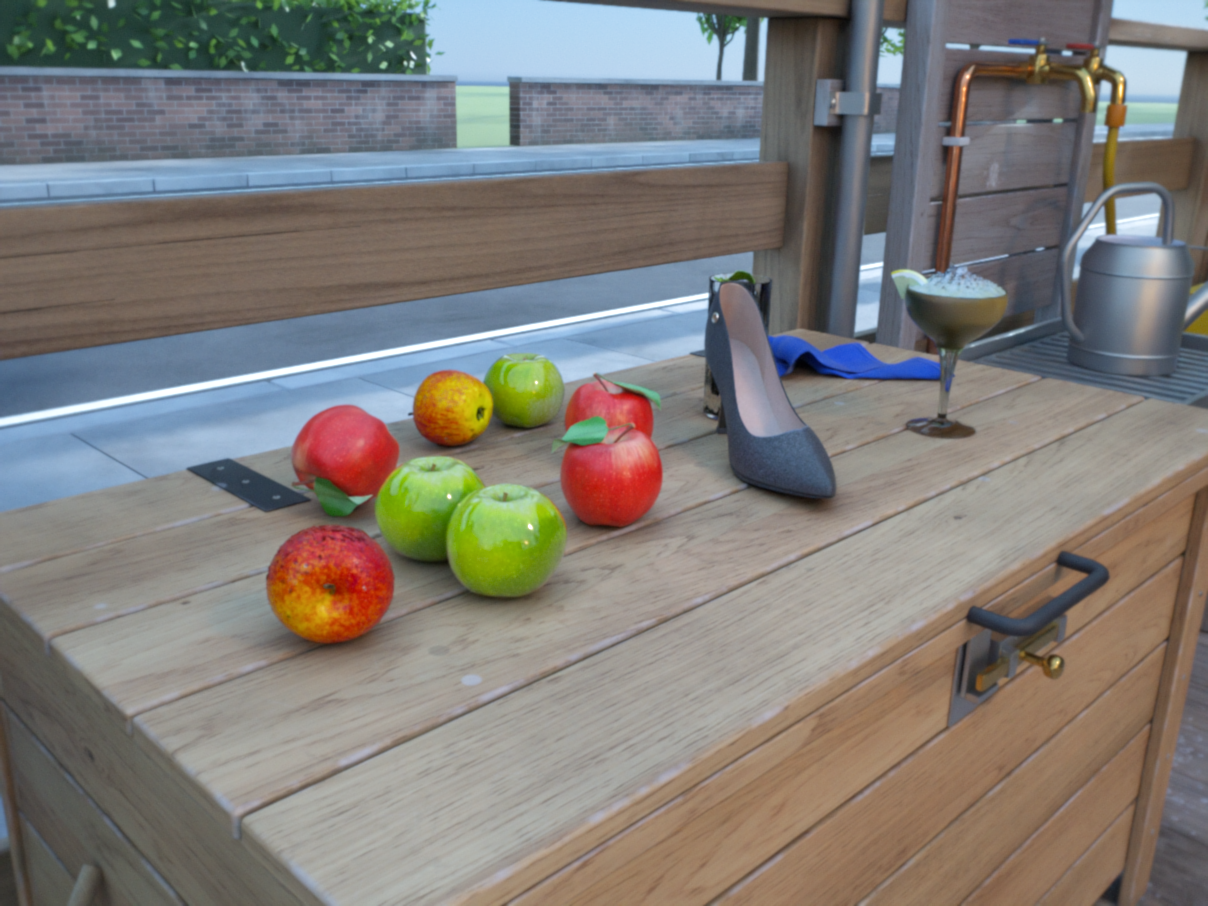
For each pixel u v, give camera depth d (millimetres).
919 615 732
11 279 902
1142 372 1759
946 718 859
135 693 623
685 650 682
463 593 759
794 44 1534
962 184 1761
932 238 1735
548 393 1081
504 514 717
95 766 738
